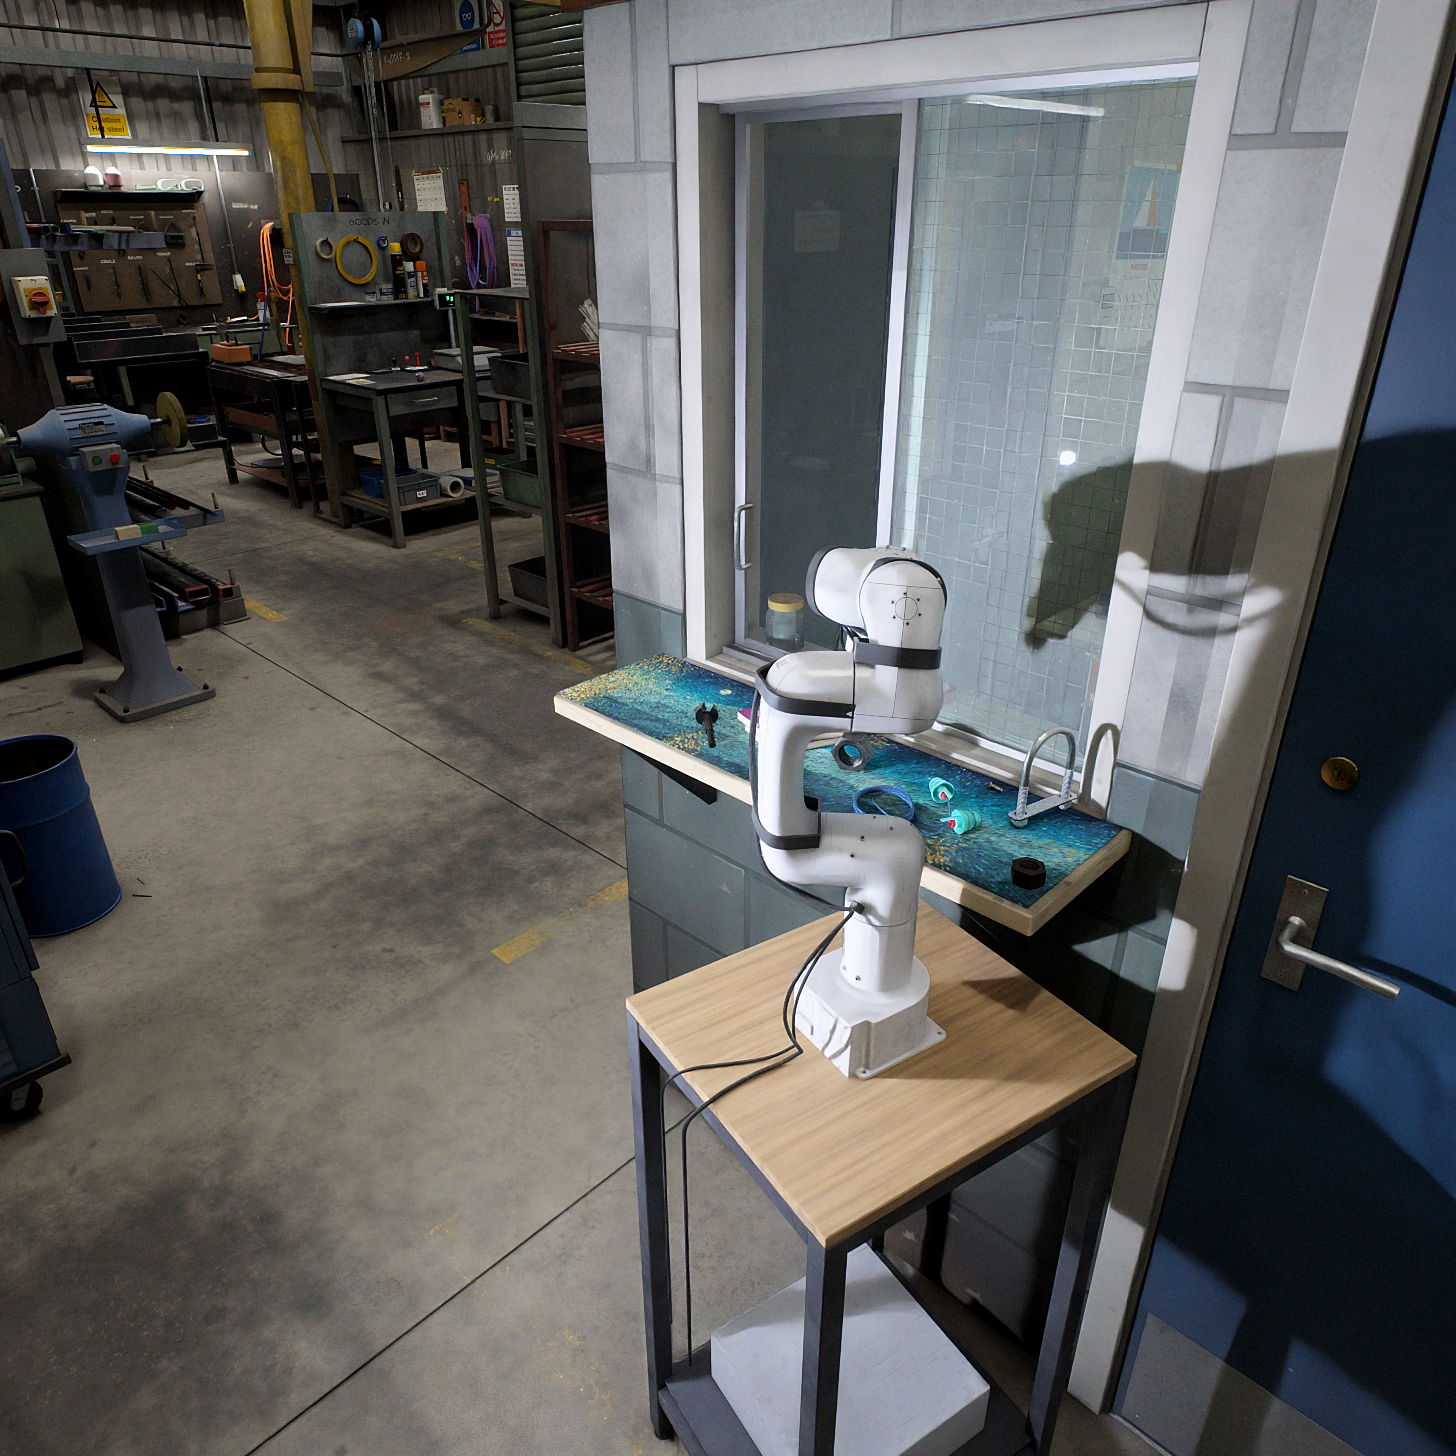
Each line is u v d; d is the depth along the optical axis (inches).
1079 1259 53.10
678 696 67.23
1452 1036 45.26
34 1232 79.99
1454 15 34.64
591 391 171.93
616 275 65.40
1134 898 53.98
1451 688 41.06
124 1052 96.97
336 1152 86.59
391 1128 88.81
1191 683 48.22
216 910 116.46
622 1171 84.72
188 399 346.77
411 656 181.74
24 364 163.51
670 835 80.64
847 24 49.49
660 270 62.73
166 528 155.35
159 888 120.28
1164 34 41.03
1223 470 44.28
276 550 238.18
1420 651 41.39
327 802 137.41
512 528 253.28
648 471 69.03
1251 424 42.96
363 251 238.46
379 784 141.61
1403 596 41.19
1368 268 38.01
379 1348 71.71
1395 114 36.08
